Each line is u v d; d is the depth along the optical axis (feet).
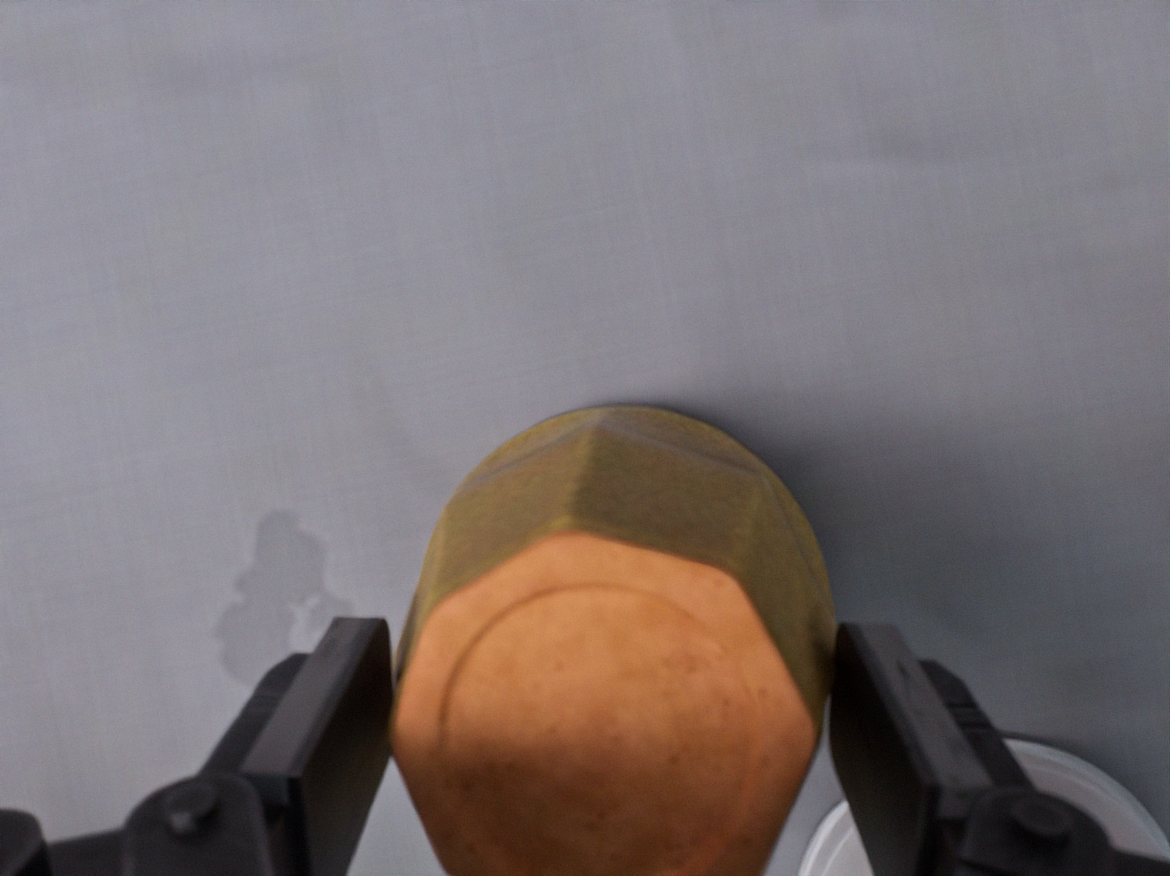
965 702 0.357
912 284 0.590
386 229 0.620
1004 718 0.589
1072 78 0.580
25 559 0.647
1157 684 0.581
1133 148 0.577
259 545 0.631
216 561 0.634
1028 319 0.584
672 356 0.605
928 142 0.588
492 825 0.340
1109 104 0.578
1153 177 0.576
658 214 0.604
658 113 0.603
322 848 0.319
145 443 0.638
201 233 0.632
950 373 0.589
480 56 0.613
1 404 0.647
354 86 0.621
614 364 0.608
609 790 0.336
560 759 0.337
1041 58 0.581
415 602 0.440
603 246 0.608
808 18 0.594
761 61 0.597
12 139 0.643
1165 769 0.581
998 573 0.588
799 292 0.597
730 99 0.599
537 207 0.611
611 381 0.608
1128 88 0.577
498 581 0.332
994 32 0.583
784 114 0.596
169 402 0.636
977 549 0.589
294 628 0.630
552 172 0.610
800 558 0.445
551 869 0.338
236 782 0.288
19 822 0.269
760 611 0.330
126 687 0.642
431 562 0.426
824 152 0.594
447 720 0.340
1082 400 0.582
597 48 0.606
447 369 0.618
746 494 0.426
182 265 0.633
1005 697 0.589
